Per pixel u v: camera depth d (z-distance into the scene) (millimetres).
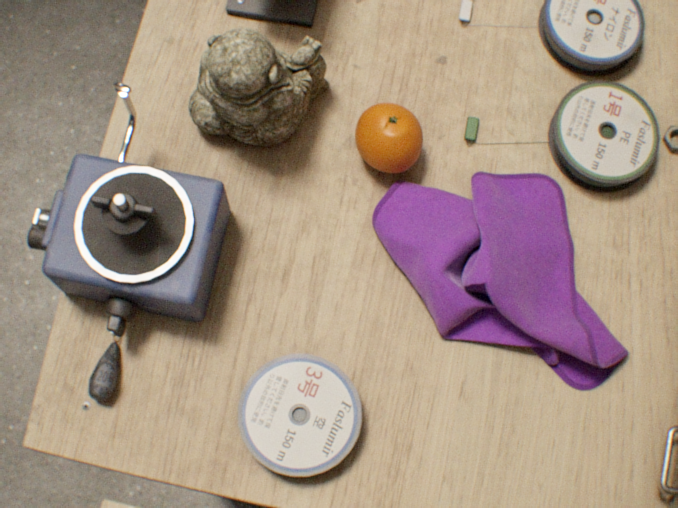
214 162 748
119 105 760
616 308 722
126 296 672
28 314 1468
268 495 684
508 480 688
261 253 730
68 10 1606
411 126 709
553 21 760
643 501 684
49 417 695
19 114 1555
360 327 716
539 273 708
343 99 763
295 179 746
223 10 783
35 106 1559
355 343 713
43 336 1459
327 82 761
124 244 657
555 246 719
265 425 675
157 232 660
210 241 672
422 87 767
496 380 707
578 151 731
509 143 755
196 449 691
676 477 681
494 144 755
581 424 699
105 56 1583
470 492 686
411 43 777
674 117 764
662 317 721
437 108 763
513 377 708
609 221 740
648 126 738
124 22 1600
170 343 711
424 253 695
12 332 1460
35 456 1411
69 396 700
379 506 683
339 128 757
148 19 781
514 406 702
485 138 757
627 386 707
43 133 1546
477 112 762
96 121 1552
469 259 709
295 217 738
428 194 729
